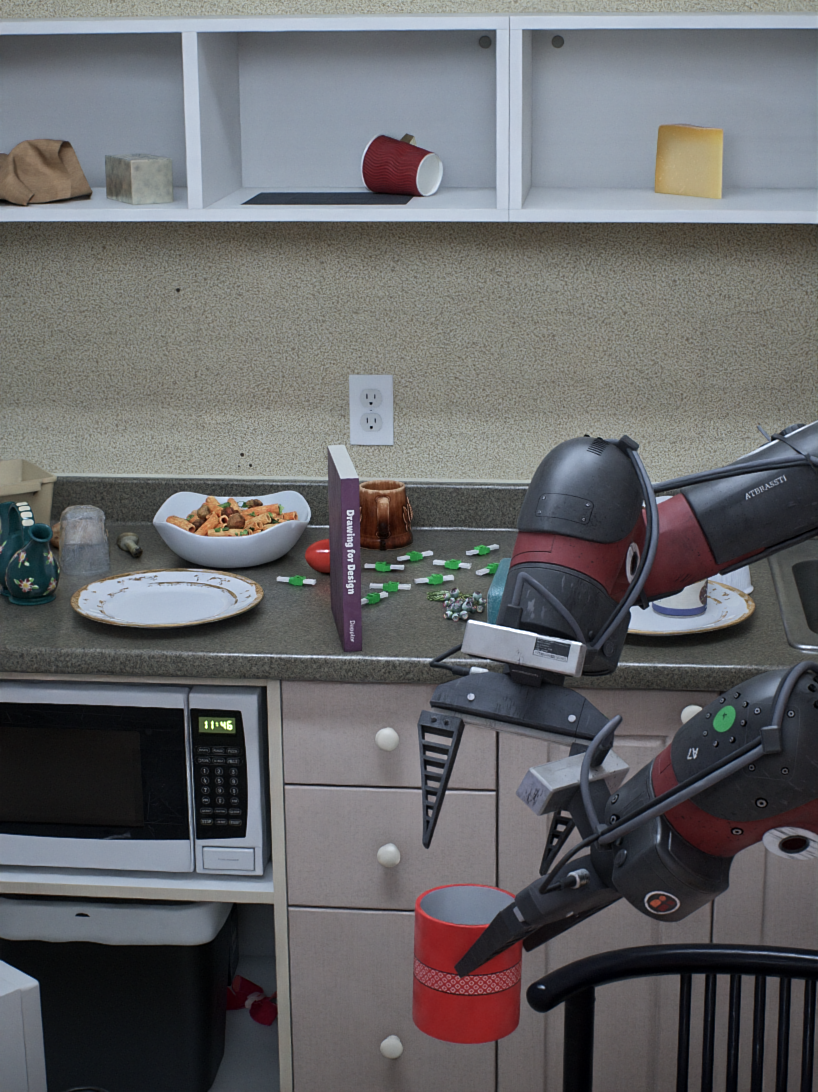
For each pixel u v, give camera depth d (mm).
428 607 2805
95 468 3245
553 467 1601
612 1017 2746
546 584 1556
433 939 1442
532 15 2729
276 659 2619
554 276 3083
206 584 2875
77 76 3063
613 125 3001
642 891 1291
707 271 3057
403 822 2697
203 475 3228
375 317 3130
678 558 1711
